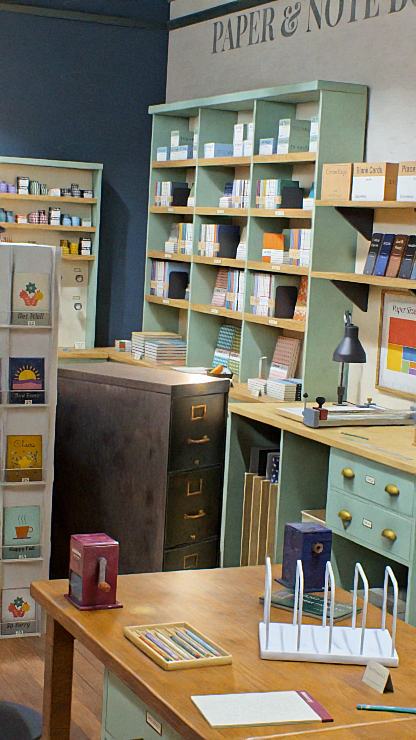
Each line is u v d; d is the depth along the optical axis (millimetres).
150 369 5565
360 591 5043
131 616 2586
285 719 2070
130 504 5225
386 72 5814
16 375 4033
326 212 5910
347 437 5006
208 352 7203
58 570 5500
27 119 7723
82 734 4271
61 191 7767
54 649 2759
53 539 5508
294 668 2330
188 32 7765
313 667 2341
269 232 6530
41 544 4116
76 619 2547
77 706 4514
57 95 7782
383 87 5836
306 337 5951
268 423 5431
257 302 6454
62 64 7772
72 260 7912
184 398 5144
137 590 2771
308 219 6394
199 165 7013
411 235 5553
